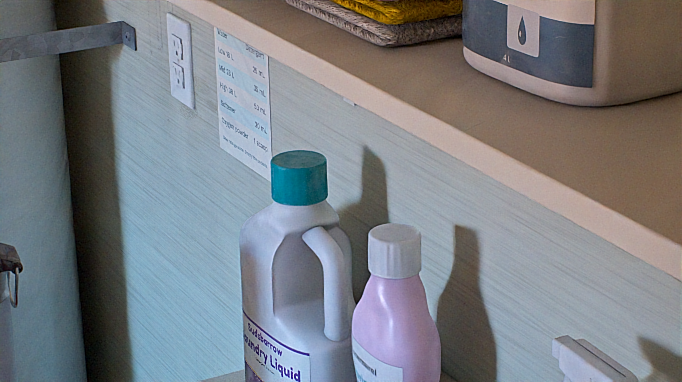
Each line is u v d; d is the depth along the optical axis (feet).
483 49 3.431
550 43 3.236
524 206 4.704
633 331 4.342
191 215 7.123
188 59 6.760
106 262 8.342
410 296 4.908
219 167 6.727
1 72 7.339
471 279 5.056
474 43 3.459
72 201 8.667
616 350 4.430
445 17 3.736
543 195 2.923
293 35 3.807
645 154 3.000
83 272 8.737
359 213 5.659
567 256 4.555
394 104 3.353
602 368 4.060
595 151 3.021
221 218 6.816
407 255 4.868
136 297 8.018
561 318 4.643
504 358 4.969
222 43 6.441
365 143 5.518
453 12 3.692
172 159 7.200
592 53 3.194
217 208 6.835
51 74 7.759
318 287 5.452
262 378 5.580
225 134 6.593
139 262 7.875
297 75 5.892
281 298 5.395
